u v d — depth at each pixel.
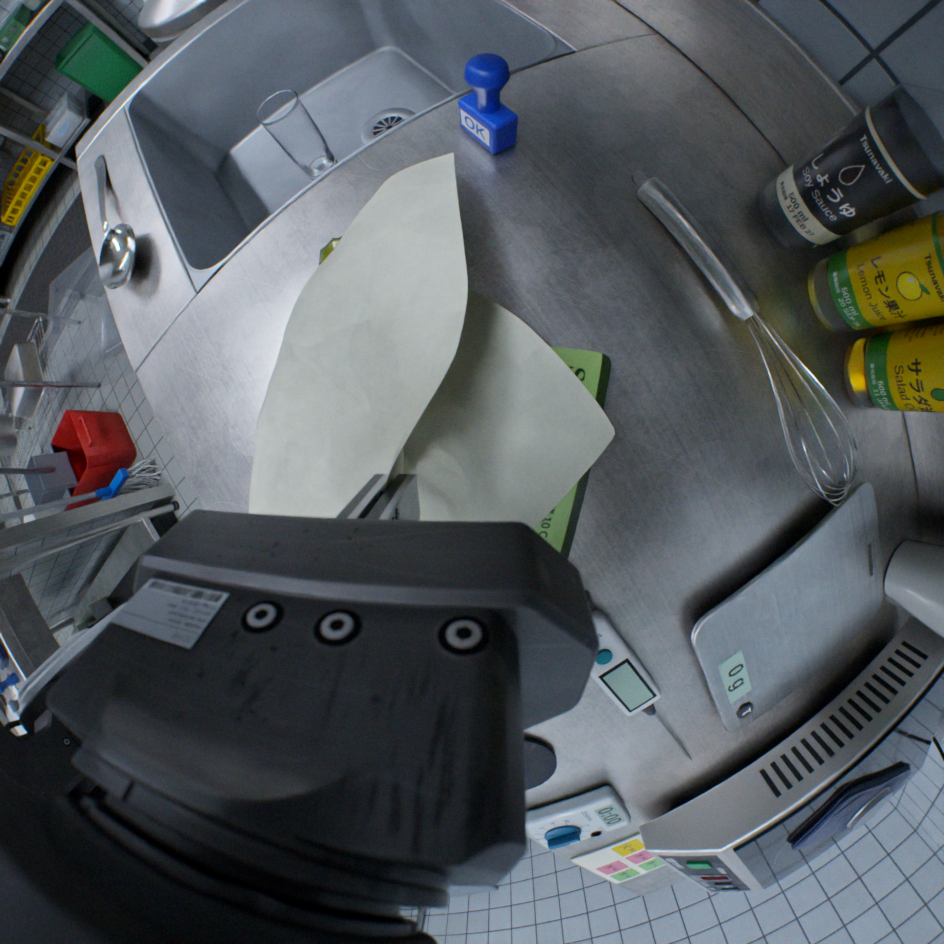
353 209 0.207
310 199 0.207
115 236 0.202
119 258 0.212
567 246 0.206
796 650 0.221
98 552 0.948
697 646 0.222
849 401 0.206
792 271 0.195
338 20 0.254
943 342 0.104
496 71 0.129
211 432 0.235
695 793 0.272
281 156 0.375
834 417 0.209
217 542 0.069
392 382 0.169
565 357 0.193
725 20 0.108
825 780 0.168
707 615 0.220
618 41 0.171
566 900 0.663
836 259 0.160
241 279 0.217
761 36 0.099
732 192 0.189
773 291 0.199
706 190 0.191
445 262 0.150
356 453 0.181
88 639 0.222
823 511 0.220
